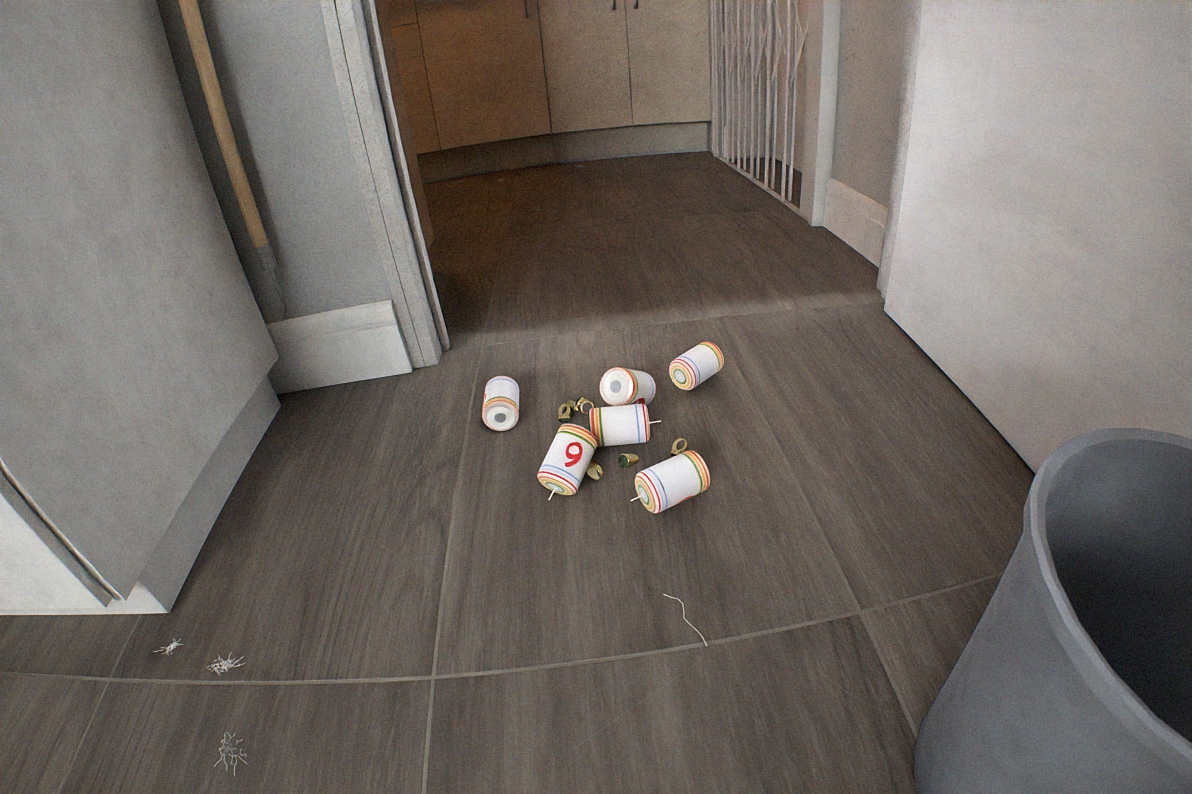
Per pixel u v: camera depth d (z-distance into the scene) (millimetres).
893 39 958
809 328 992
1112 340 485
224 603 560
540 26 1954
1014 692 241
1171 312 402
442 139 2179
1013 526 585
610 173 2125
